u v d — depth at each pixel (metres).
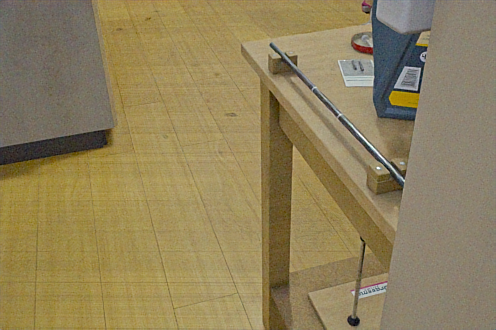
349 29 1.086
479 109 0.309
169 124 2.409
